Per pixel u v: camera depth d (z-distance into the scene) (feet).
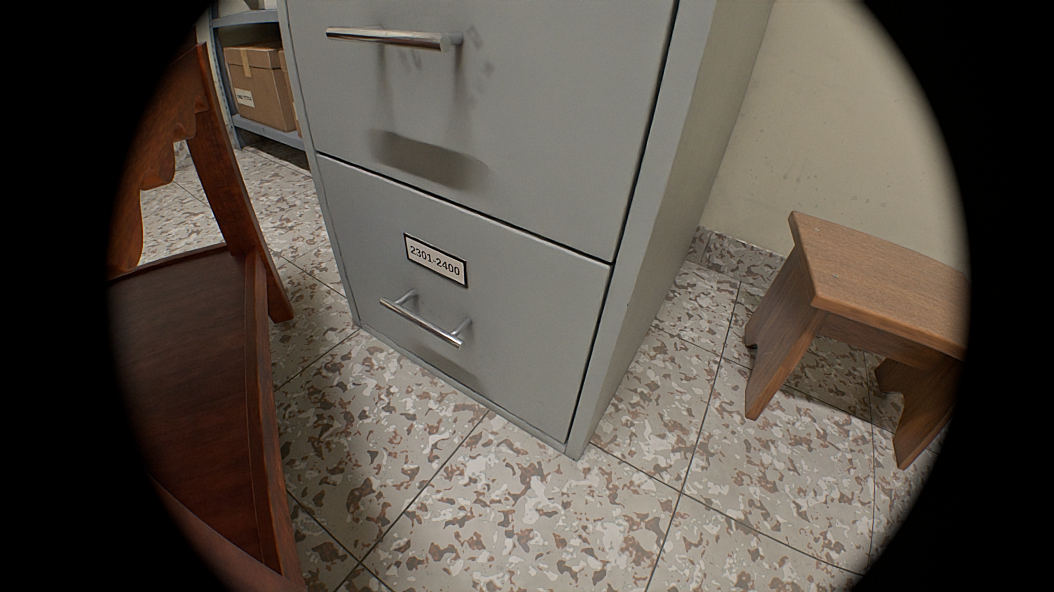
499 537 1.449
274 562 0.828
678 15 0.667
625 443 1.821
